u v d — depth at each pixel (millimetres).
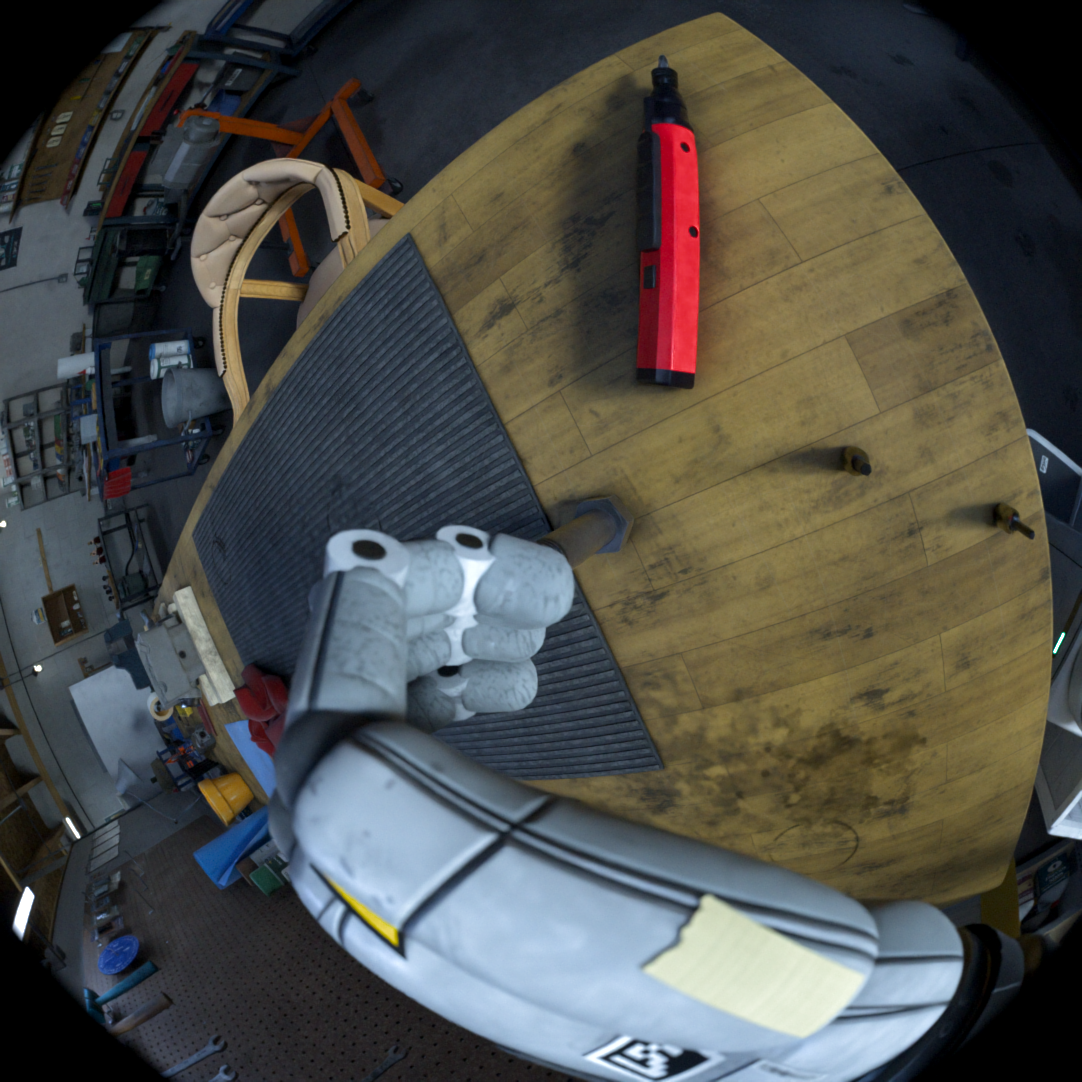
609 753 310
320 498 389
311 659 59
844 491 201
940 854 195
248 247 756
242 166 1693
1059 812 234
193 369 1747
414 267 281
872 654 211
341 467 364
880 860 224
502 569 100
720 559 243
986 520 161
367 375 326
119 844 1101
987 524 161
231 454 474
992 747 170
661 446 243
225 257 720
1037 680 148
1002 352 613
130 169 1109
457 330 281
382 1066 204
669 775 296
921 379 165
